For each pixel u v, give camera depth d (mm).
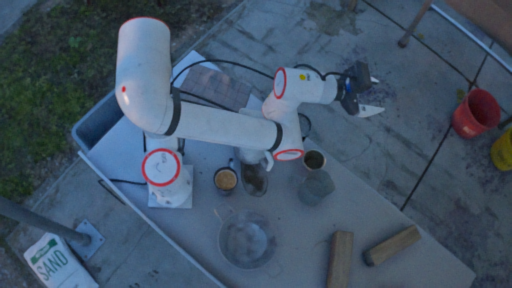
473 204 2268
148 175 1096
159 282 1986
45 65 2397
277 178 1352
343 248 1210
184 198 1267
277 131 942
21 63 2400
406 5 2821
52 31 2504
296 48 2577
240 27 2608
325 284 1231
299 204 1324
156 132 781
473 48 2735
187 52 2507
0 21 2527
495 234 2203
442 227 2202
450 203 2261
